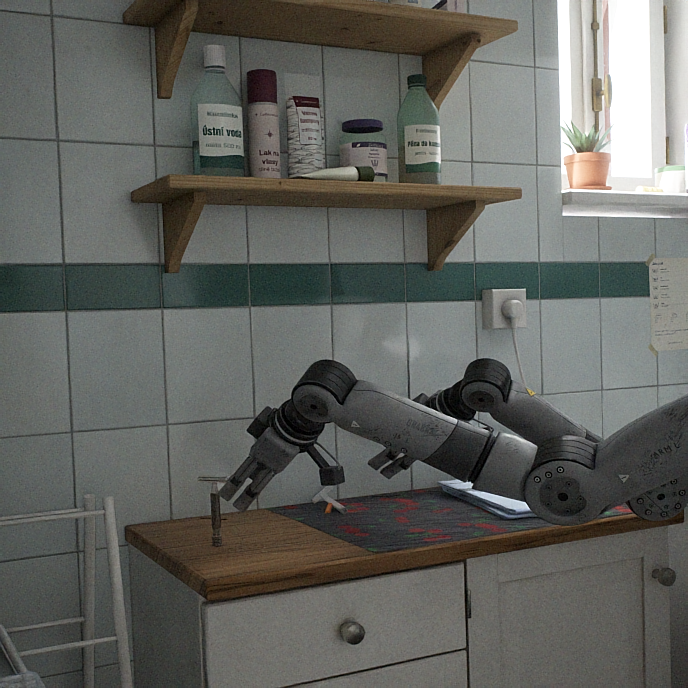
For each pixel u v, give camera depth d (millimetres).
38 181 1519
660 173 2210
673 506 1465
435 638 1432
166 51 1543
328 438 1759
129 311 1590
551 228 1968
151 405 1611
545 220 1961
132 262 1590
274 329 1705
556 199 1972
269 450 1256
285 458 1252
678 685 1734
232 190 1466
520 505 1574
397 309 1815
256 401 1694
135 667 1599
